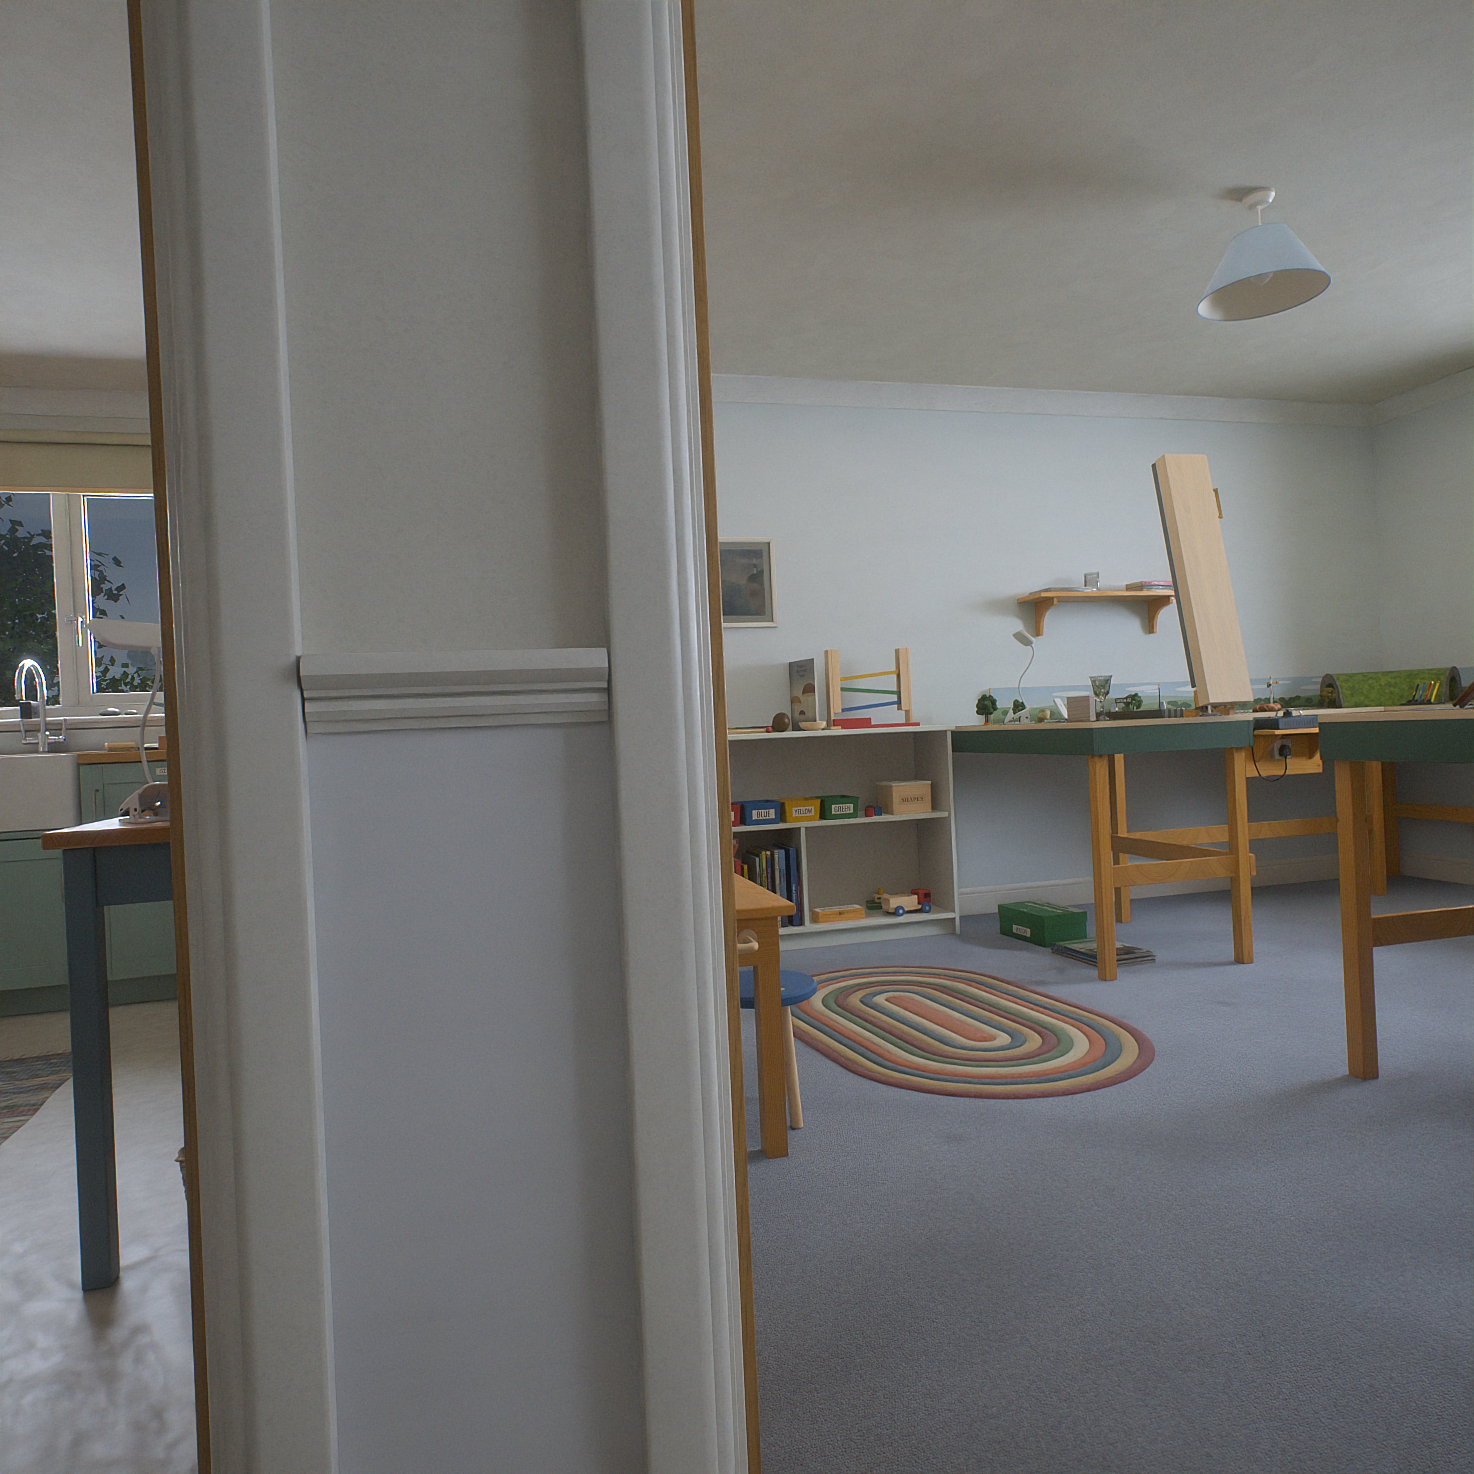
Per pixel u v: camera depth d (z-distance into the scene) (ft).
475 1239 1.942
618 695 1.962
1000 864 14.609
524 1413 1.963
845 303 11.268
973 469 14.548
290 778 1.809
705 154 8.249
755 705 13.678
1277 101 7.913
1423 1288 4.819
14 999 11.274
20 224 8.880
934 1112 7.221
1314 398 15.601
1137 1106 7.169
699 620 2.063
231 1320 1.791
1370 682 15.005
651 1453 1.968
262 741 1.797
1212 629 10.726
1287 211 9.670
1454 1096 7.114
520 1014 1.967
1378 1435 3.873
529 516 1.979
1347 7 6.894
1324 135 8.417
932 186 8.902
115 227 8.991
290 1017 1.806
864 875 14.003
